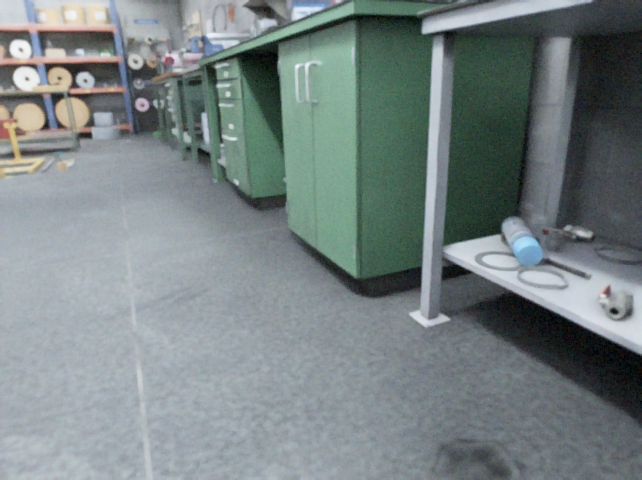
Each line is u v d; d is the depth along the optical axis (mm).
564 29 1084
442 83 1102
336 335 1270
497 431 898
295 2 3196
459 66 1356
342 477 805
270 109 2460
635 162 1259
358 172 1320
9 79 7183
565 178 1389
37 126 7091
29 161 4979
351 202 1374
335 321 1346
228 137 2639
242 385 1067
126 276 1729
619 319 878
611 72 1280
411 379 1068
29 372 1142
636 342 799
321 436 902
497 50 1397
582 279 1061
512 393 1007
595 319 882
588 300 959
